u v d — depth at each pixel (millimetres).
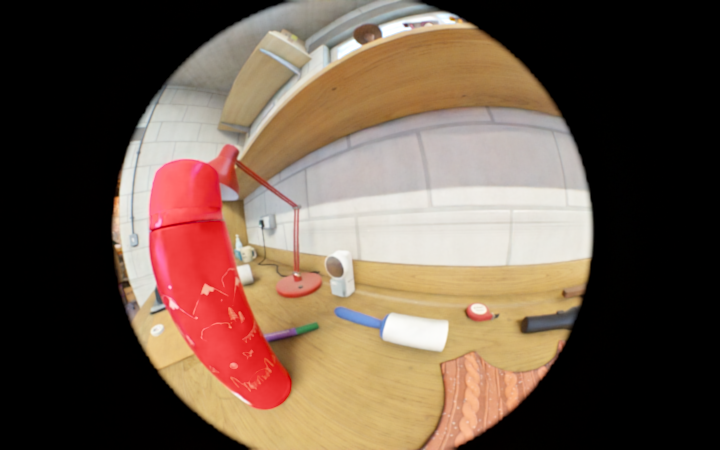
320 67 407
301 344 201
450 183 279
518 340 82
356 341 209
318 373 140
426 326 166
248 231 1084
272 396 73
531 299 136
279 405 74
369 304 326
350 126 347
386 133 341
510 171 181
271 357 105
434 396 77
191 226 57
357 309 310
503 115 144
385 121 324
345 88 193
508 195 197
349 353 182
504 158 183
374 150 371
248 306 107
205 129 637
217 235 80
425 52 85
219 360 51
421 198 328
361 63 129
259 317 267
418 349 167
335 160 450
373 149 372
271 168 564
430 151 289
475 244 265
